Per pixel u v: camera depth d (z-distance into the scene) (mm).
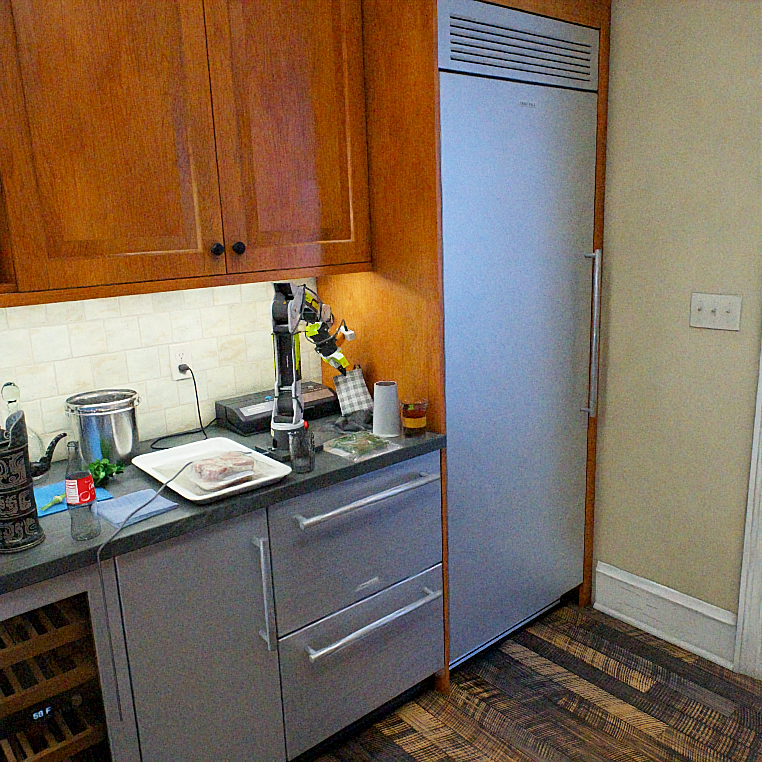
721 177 2165
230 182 1864
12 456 1406
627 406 2556
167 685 1636
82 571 1465
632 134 2361
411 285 2097
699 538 2430
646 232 2383
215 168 1831
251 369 2355
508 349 2258
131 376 2093
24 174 1545
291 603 1838
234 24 1812
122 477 1839
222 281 1894
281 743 1888
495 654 2530
